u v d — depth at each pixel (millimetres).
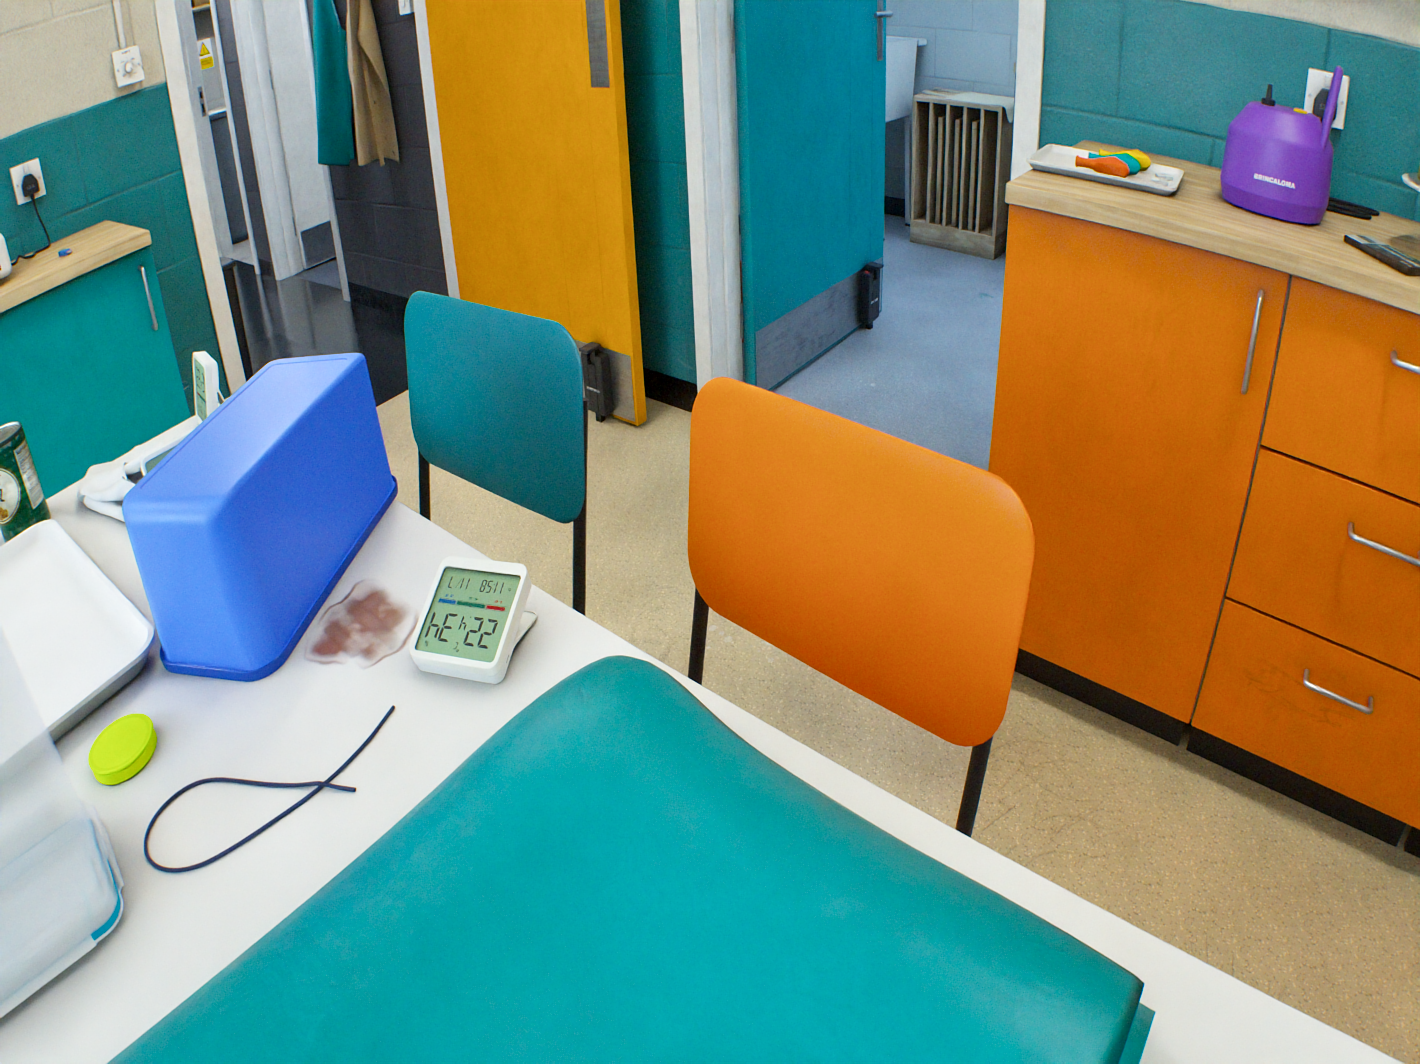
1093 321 1329
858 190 3083
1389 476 1063
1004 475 1552
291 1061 370
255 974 410
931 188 4152
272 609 658
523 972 427
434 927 436
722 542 866
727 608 887
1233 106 1455
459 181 2924
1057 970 372
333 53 3454
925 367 3036
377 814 541
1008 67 3999
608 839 473
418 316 1133
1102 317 1315
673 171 2511
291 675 656
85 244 1767
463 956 428
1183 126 1541
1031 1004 357
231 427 703
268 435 681
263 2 4130
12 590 777
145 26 1967
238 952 454
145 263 1760
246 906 480
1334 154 1349
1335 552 1161
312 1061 373
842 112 2865
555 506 1054
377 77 3349
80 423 1713
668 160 2508
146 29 1972
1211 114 1492
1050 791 1508
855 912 410
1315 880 1262
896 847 454
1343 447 1103
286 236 4703
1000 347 1465
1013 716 1669
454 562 687
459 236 3041
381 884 457
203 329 2374
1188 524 1331
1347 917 1192
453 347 1099
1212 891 1287
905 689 753
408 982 412
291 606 686
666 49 2354
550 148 2556
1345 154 1333
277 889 491
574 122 2448
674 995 412
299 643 689
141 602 750
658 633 1952
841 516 756
